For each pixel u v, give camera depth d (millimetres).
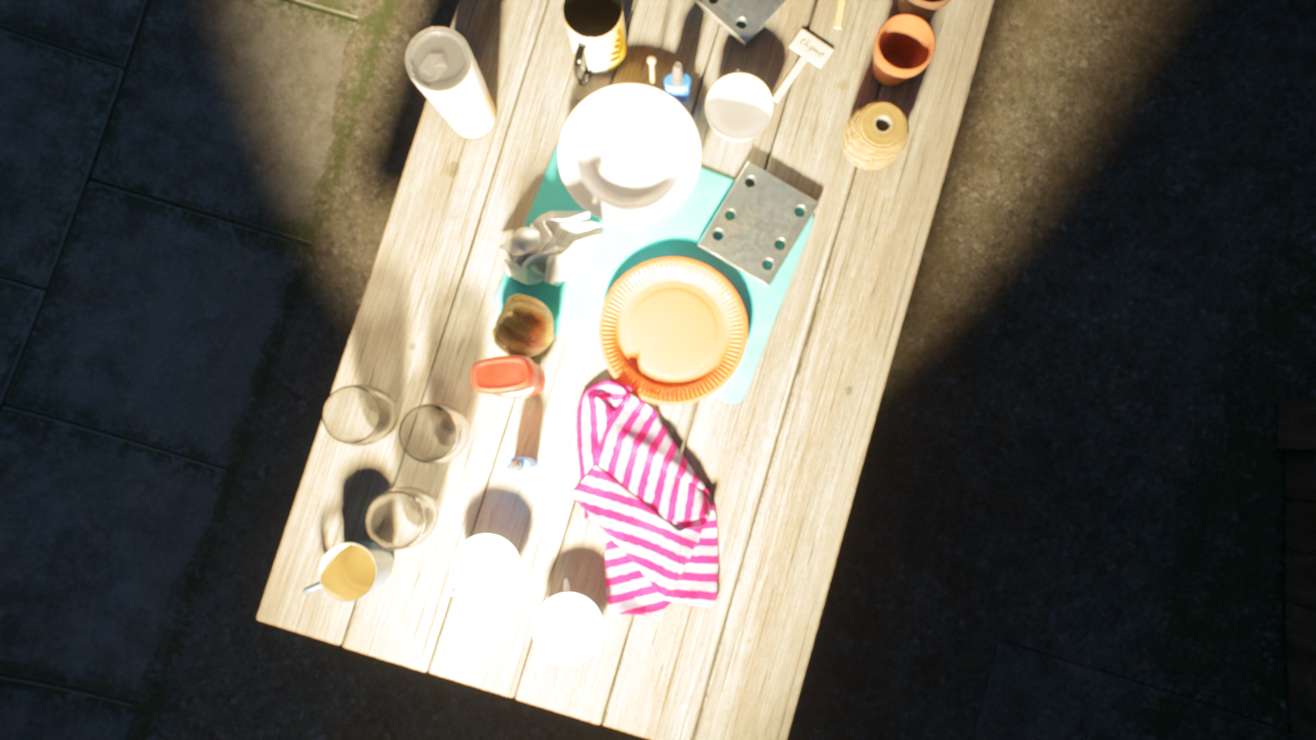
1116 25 2073
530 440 1223
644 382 1218
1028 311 2022
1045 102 2060
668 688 1197
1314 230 2034
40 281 2032
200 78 2071
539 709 1956
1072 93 2061
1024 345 2016
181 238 2039
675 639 1202
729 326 1225
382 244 1245
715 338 1228
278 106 2065
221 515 1989
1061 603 1971
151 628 1972
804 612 1204
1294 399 1945
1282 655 1964
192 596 1976
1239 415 2002
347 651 1967
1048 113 2057
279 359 2016
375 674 1963
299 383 2013
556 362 1232
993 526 1984
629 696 1196
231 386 2013
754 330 1230
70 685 1966
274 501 1993
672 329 1229
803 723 1952
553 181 1247
